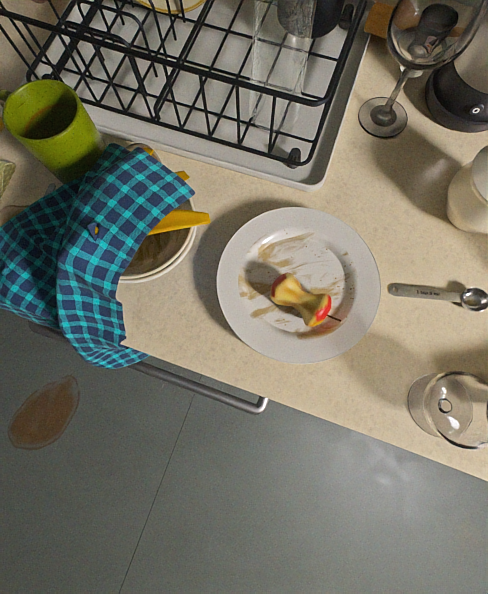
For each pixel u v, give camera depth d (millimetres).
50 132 409
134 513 1147
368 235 410
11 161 442
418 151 440
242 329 357
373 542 1120
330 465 1179
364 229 412
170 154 442
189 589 1092
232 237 383
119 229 315
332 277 383
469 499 1151
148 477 1175
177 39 489
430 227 412
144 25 496
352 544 1119
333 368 370
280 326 368
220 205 422
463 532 1127
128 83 469
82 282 331
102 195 323
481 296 381
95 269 318
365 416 357
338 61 320
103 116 455
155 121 416
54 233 385
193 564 1108
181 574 1102
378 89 467
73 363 1278
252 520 1138
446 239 408
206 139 412
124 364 504
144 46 486
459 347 374
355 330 356
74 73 443
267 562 1108
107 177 327
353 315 361
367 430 353
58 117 401
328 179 431
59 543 1128
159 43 487
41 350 1291
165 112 456
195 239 411
